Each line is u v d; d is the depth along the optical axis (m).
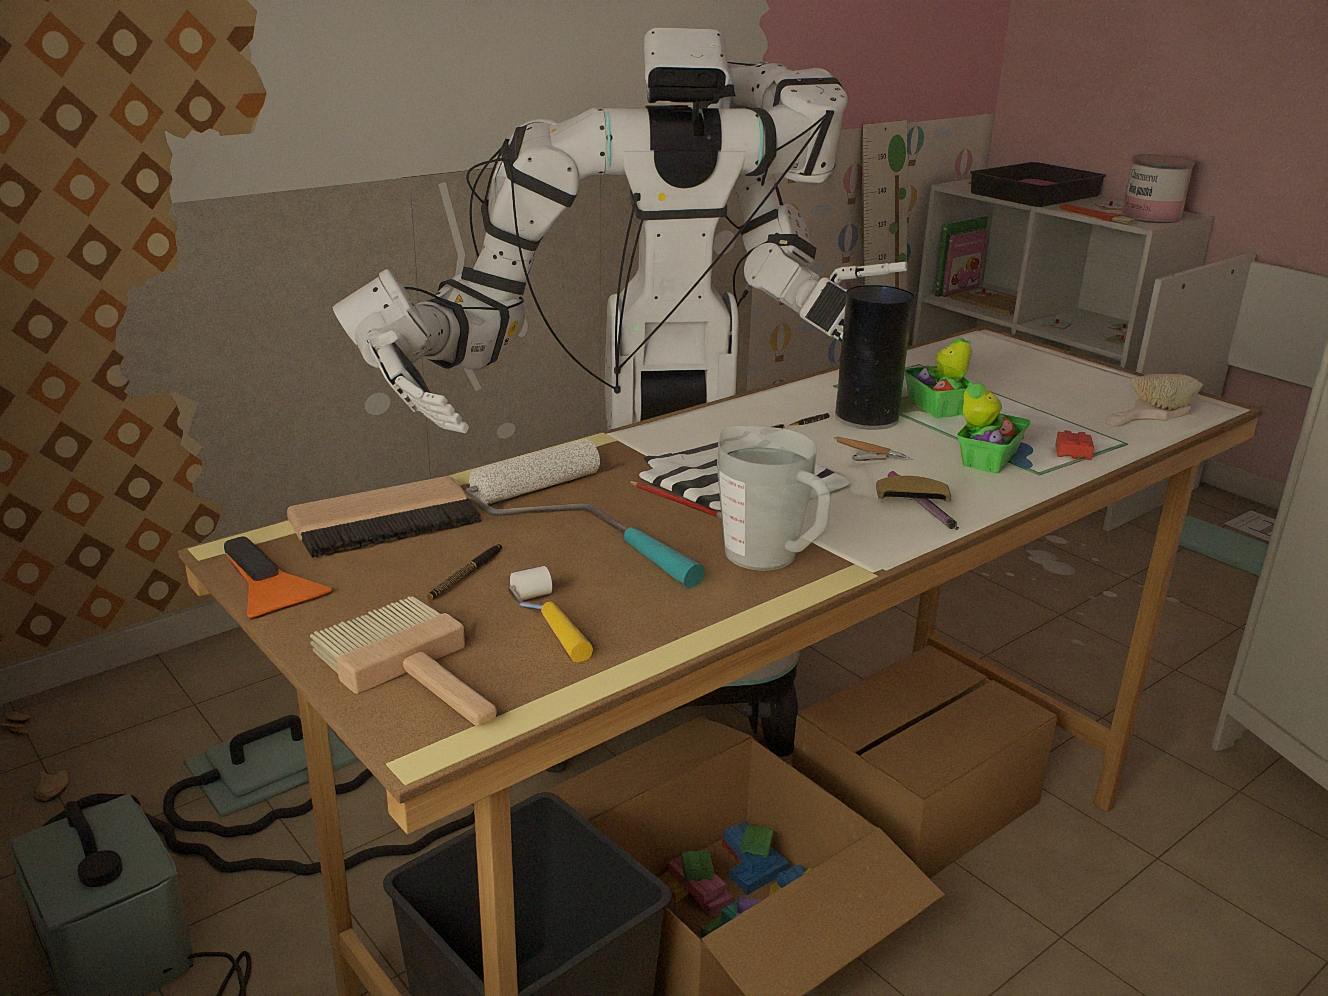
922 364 2.081
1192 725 2.470
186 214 2.330
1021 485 1.624
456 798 1.062
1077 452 1.701
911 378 1.871
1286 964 1.892
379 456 2.811
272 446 2.625
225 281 2.426
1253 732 2.287
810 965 1.646
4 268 2.157
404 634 1.189
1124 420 1.832
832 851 1.970
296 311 2.548
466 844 1.687
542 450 1.575
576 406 3.146
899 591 1.414
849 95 3.384
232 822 2.133
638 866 1.639
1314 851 2.132
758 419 1.824
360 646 1.175
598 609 1.300
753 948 1.650
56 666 2.481
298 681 1.162
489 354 1.923
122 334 2.333
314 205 2.490
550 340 3.013
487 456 3.016
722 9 2.988
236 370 2.509
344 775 2.259
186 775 2.248
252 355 2.520
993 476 1.649
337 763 2.273
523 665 1.197
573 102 2.805
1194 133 3.351
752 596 1.333
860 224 3.610
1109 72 3.500
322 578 1.347
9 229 2.140
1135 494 3.307
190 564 1.371
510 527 1.474
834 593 1.341
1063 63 3.606
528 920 1.828
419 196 2.637
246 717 2.417
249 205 2.402
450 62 2.570
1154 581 2.008
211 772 2.207
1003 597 2.936
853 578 1.374
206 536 2.599
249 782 2.184
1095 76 3.537
